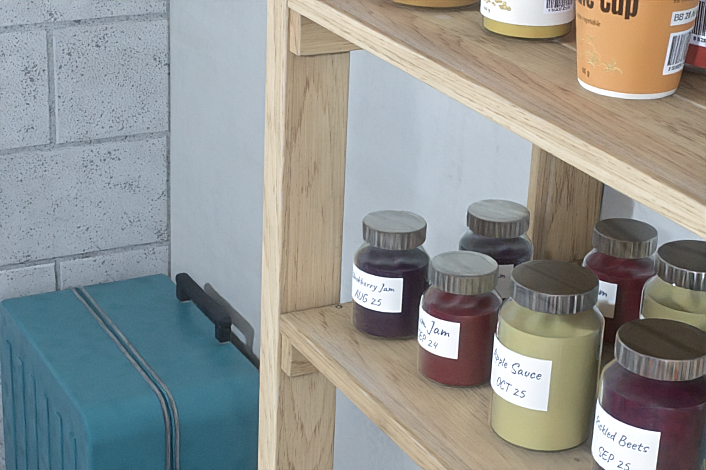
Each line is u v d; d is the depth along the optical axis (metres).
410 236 1.332
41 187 2.544
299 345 1.376
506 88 1.046
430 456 1.187
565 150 0.968
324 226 1.396
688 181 0.893
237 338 2.486
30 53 2.453
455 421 1.237
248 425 2.284
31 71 2.465
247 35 2.277
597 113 1.004
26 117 2.489
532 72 1.083
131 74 2.545
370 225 1.340
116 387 2.243
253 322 2.417
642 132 0.972
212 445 2.267
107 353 2.340
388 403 1.259
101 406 2.194
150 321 2.447
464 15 1.221
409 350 1.349
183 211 2.621
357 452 2.149
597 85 1.041
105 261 2.648
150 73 2.560
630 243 1.335
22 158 2.510
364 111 1.983
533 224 1.537
